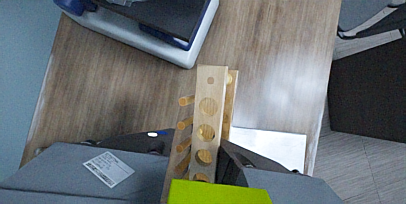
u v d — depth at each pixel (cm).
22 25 28.1
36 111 30.6
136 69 32.4
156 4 19.4
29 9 28.7
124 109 31.8
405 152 149.8
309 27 35.6
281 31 35.1
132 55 32.4
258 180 6.6
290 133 33.3
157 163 6.1
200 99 10.2
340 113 133.8
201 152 15.5
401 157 149.3
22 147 32.6
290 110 34.4
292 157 33.0
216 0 30.4
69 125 30.9
